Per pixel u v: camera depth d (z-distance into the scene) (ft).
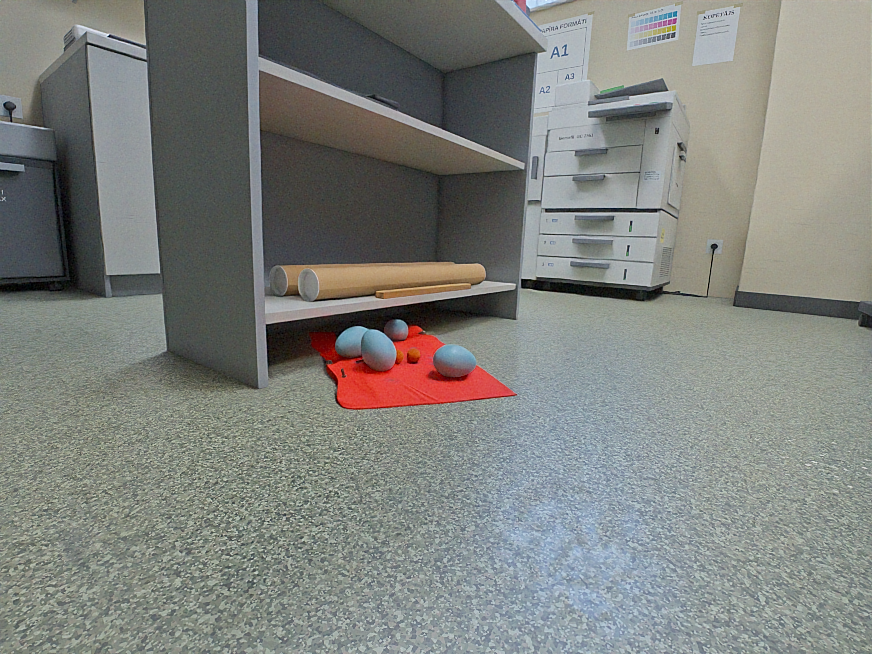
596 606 0.941
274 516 1.208
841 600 0.958
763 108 7.465
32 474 1.335
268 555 1.055
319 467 1.484
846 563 1.081
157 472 1.396
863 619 0.903
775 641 0.853
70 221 5.530
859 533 1.205
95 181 4.746
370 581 0.990
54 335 3.130
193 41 2.162
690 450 1.720
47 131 4.961
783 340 4.134
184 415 1.852
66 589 0.907
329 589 0.960
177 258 2.589
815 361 3.317
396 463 1.536
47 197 5.065
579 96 7.090
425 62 4.469
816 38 5.755
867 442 1.835
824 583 1.012
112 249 4.934
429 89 4.586
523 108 4.263
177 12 2.226
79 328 3.392
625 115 6.474
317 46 3.403
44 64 5.725
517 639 0.853
